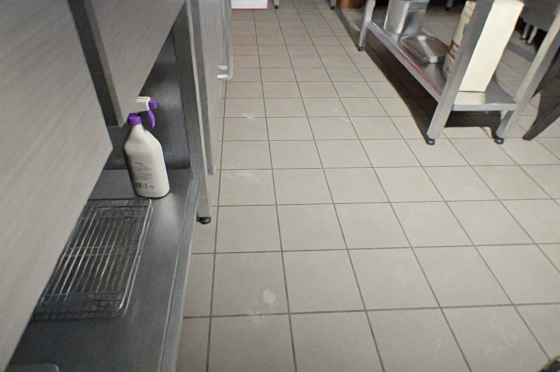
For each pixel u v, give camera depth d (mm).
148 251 791
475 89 1460
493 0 1139
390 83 1990
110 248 796
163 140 983
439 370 795
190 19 742
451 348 834
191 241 831
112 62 223
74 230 835
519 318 896
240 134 1544
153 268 756
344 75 2064
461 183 1312
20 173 130
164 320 666
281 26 2784
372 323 879
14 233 126
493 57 1372
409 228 1130
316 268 1003
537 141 1548
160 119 940
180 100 908
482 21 1181
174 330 652
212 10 1134
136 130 811
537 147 1511
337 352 822
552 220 1171
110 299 673
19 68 130
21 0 132
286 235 1097
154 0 335
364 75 2070
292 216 1162
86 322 660
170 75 864
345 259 1030
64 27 164
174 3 435
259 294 936
